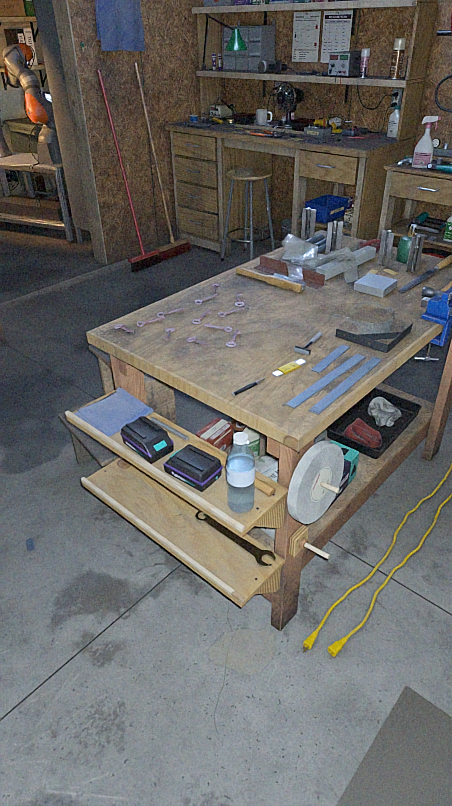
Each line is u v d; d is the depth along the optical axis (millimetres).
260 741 1400
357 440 2003
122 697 1497
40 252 4438
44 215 4658
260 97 4098
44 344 3159
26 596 1767
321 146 3272
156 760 1368
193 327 1566
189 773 1344
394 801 1286
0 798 1308
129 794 1310
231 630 1655
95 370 2911
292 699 1485
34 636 1651
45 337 3229
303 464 1217
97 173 3805
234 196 4093
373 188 3330
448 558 1862
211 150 3865
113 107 3707
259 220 4423
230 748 1388
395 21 3265
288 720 1441
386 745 1385
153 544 1933
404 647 1602
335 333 1522
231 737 1409
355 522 2001
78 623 1684
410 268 1880
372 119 3611
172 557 1885
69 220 4524
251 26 3722
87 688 1519
